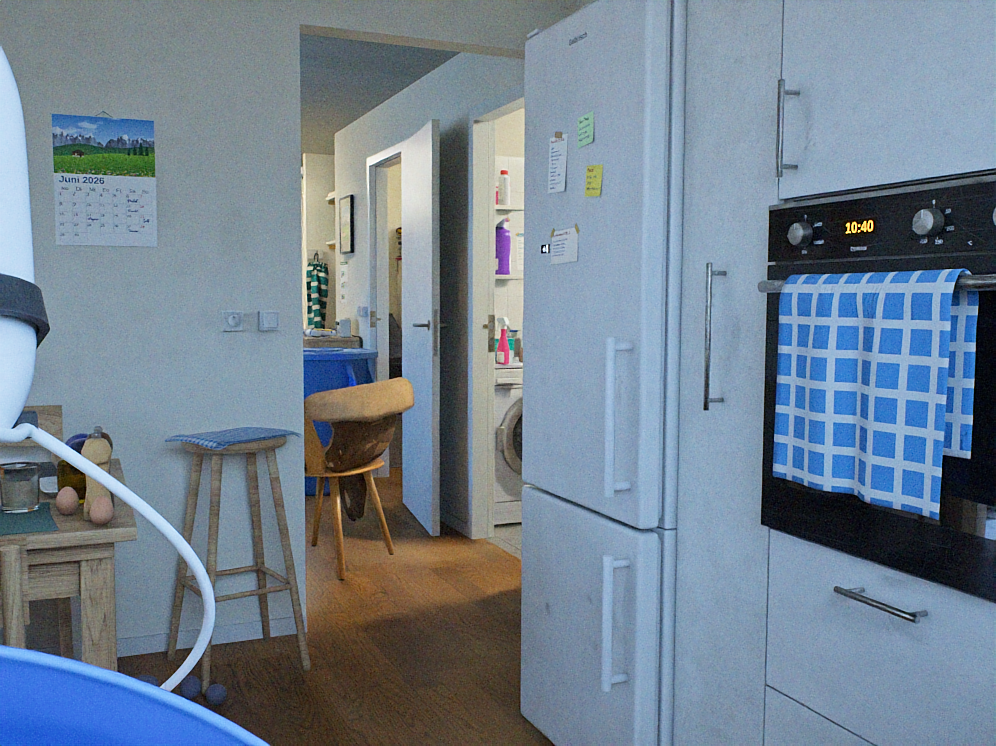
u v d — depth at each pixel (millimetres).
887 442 1387
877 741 1555
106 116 3025
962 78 1373
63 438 3044
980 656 1371
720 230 1899
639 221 2004
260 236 3240
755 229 1801
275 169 3244
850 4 1566
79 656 3098
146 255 3102
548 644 2454
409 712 2735
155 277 3117
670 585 2077
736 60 1839
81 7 2975
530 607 2548
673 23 1983
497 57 4320
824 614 1659
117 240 3058
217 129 3160
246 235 3222
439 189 4632
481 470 4722
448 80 4890
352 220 6618
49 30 2944
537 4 3579
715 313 1921
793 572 1729
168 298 3138
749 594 1846
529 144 2478
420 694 2860
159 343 3137
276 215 3256
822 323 1500
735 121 1847
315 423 5694
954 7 1382
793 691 1738
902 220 1452
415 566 4241
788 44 1704
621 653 2119
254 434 3032
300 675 3001
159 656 3156
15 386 387
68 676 130
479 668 3065
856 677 1594
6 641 1285
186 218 3142
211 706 2769
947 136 1399
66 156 2982
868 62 1534
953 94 1388
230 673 3015
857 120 1559
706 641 1979
